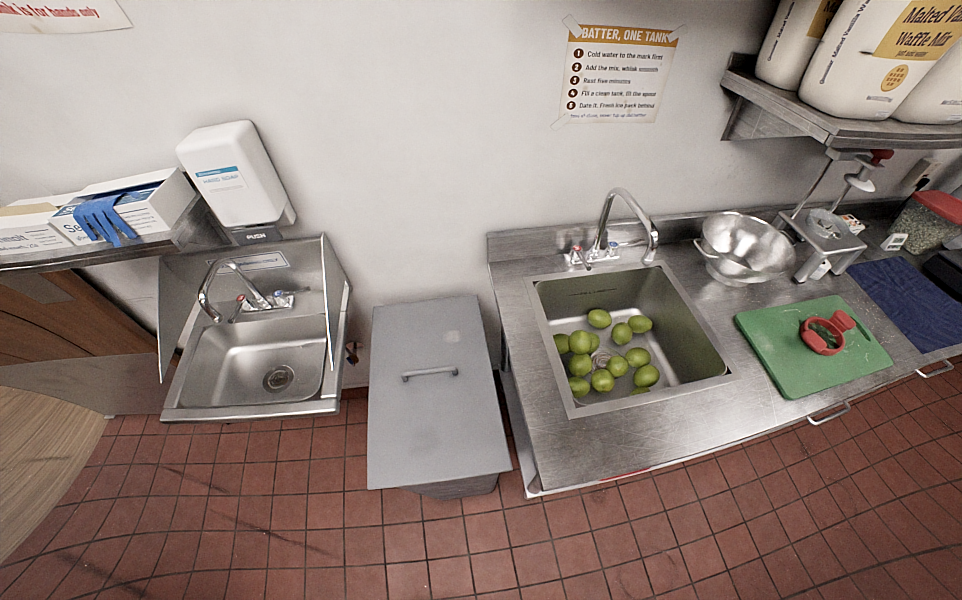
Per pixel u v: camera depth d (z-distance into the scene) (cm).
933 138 47.7
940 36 38.1
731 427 61.3
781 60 53.1
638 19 54.5
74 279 73.4
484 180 76.5
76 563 98.1
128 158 55.4
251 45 47.4
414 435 73.3
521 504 123.3
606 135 72.5
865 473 119.6
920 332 74.1
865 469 120.8
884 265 93.3
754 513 114.6
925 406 138.8
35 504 109.9
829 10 44.3
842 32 40.8
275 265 82.3
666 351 94.7
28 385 105.0
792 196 97.6
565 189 82.2
